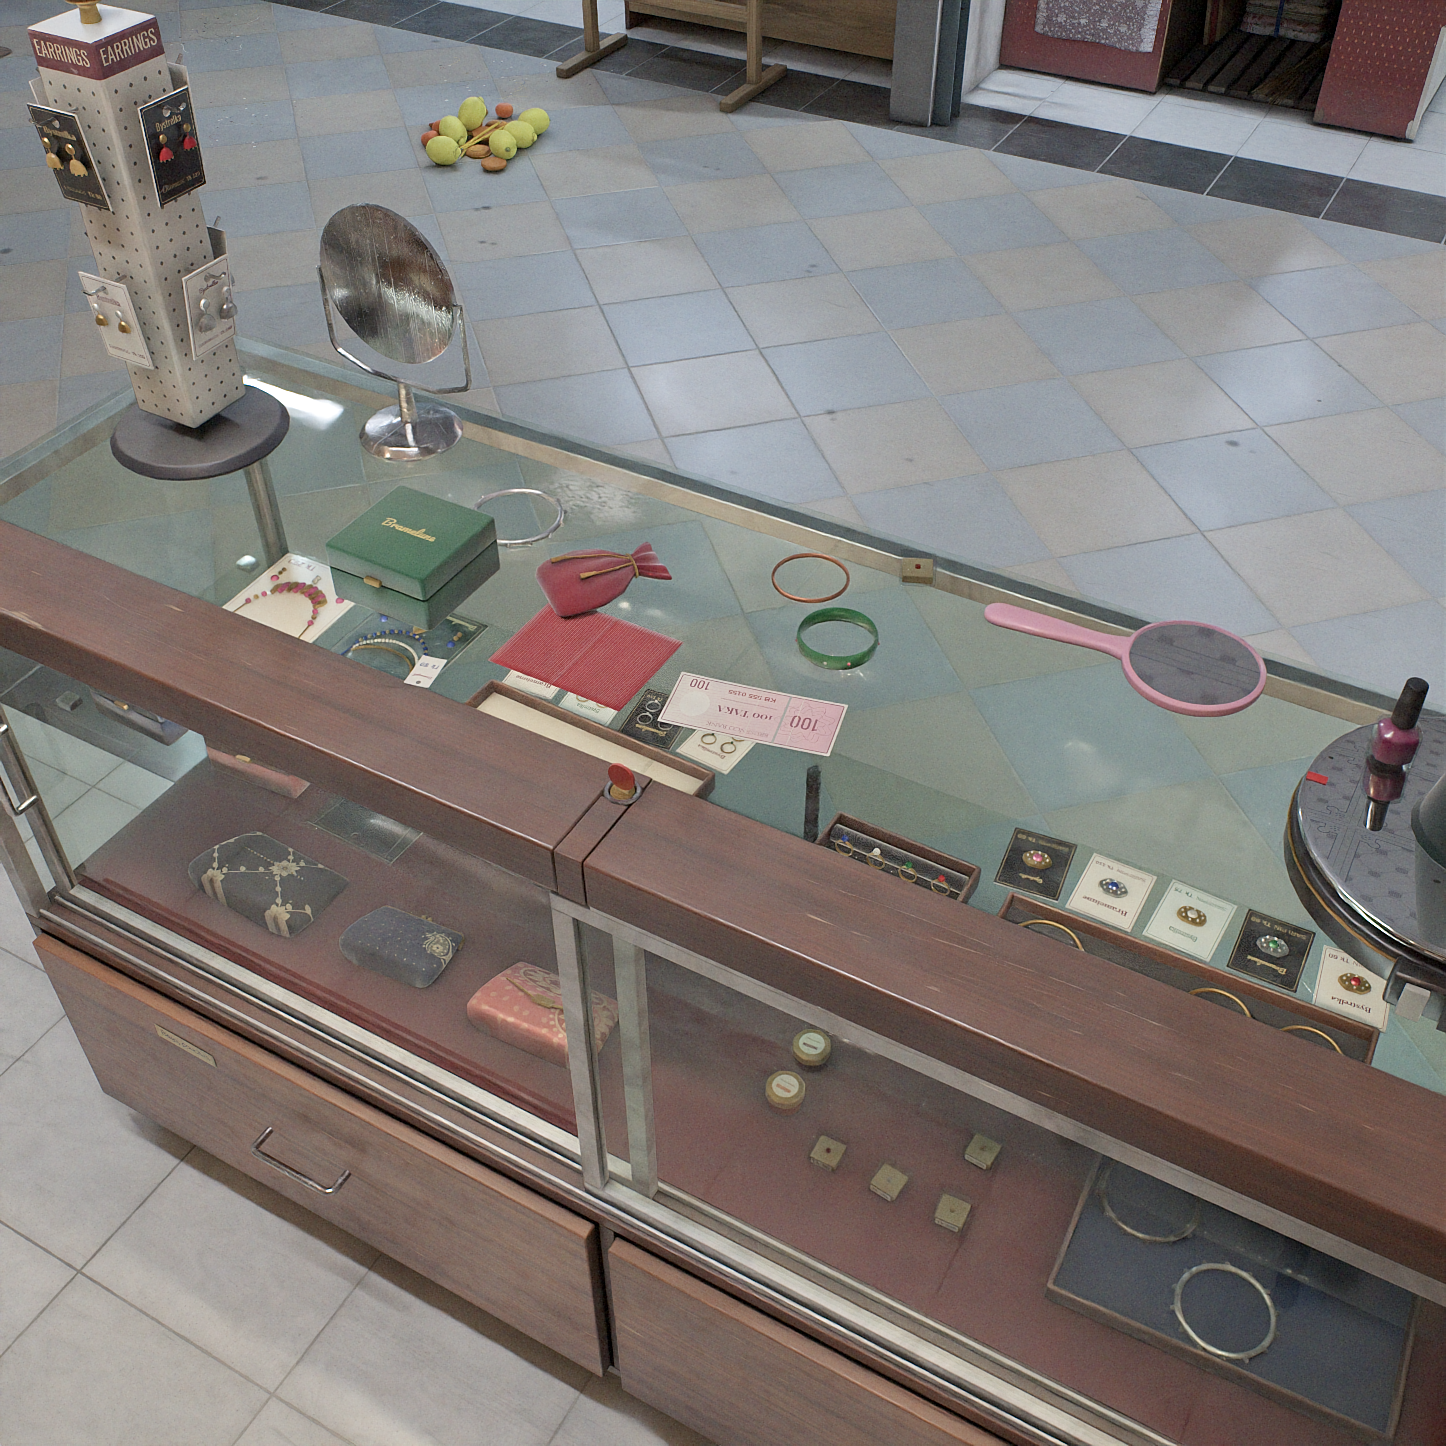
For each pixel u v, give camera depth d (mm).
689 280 3763
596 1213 1457
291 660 1278
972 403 3333
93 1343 1795
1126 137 4404
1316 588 2846
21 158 4325
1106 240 3916
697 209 4061
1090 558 2917
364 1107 1569
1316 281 3746
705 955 1102
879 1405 1359
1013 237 3931
